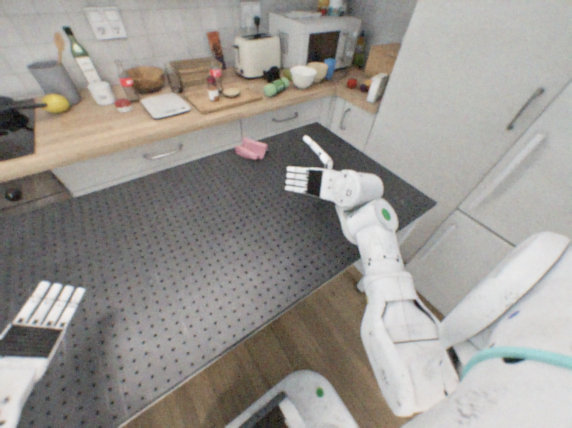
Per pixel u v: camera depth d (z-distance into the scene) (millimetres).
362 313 1394
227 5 1325
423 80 1023
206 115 1078
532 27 717
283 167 976
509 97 821
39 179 851
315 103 1420
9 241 680
